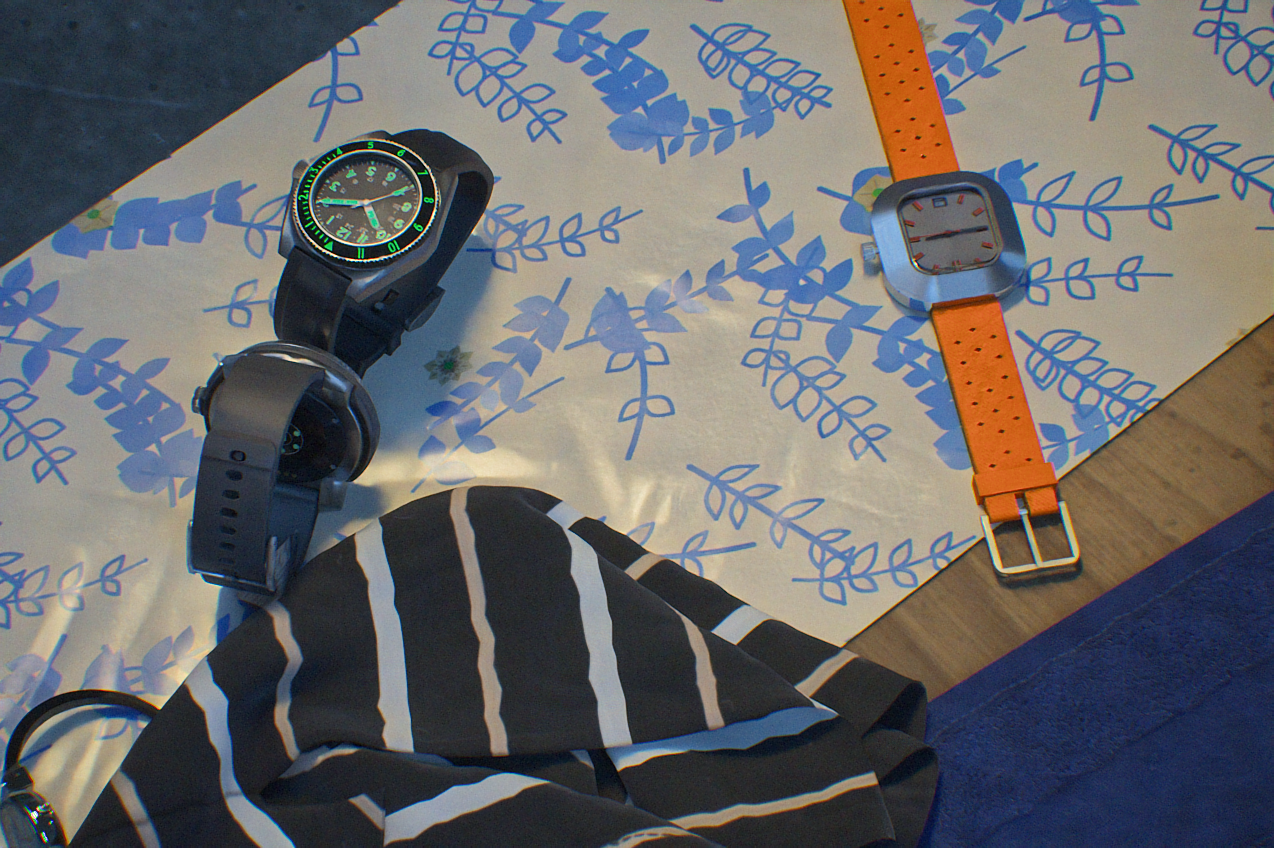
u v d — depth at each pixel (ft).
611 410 3.515
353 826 3.254
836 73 3.706
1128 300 3.571
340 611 3.333
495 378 3.534
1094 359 3.538
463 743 3.279
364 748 3.264
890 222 3.577
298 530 3.391
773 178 3.644
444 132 3.675
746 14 3.743
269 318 3.569
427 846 3.231
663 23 3.738
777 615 3.405
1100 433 3.498
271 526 3.442
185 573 3.432
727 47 3.723
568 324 3.563
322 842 3.263
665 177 3.646
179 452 3.496
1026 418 3.488
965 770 3.315
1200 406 3.516
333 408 3.378
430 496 3.394
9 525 3.459
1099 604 3.396
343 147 3.403
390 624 3.348
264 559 3.282
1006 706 3.346
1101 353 3.541
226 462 3.244
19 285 3.590
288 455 3.414
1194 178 3.640
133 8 7.226
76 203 7.002
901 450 3.491
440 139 3.462
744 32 3.732
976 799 3.300
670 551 3.439
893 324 3.560
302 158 3.661
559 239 3.611
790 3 3.749
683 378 3.532
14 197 7.010
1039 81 3.699
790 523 3.453
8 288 3.589
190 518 3.461
